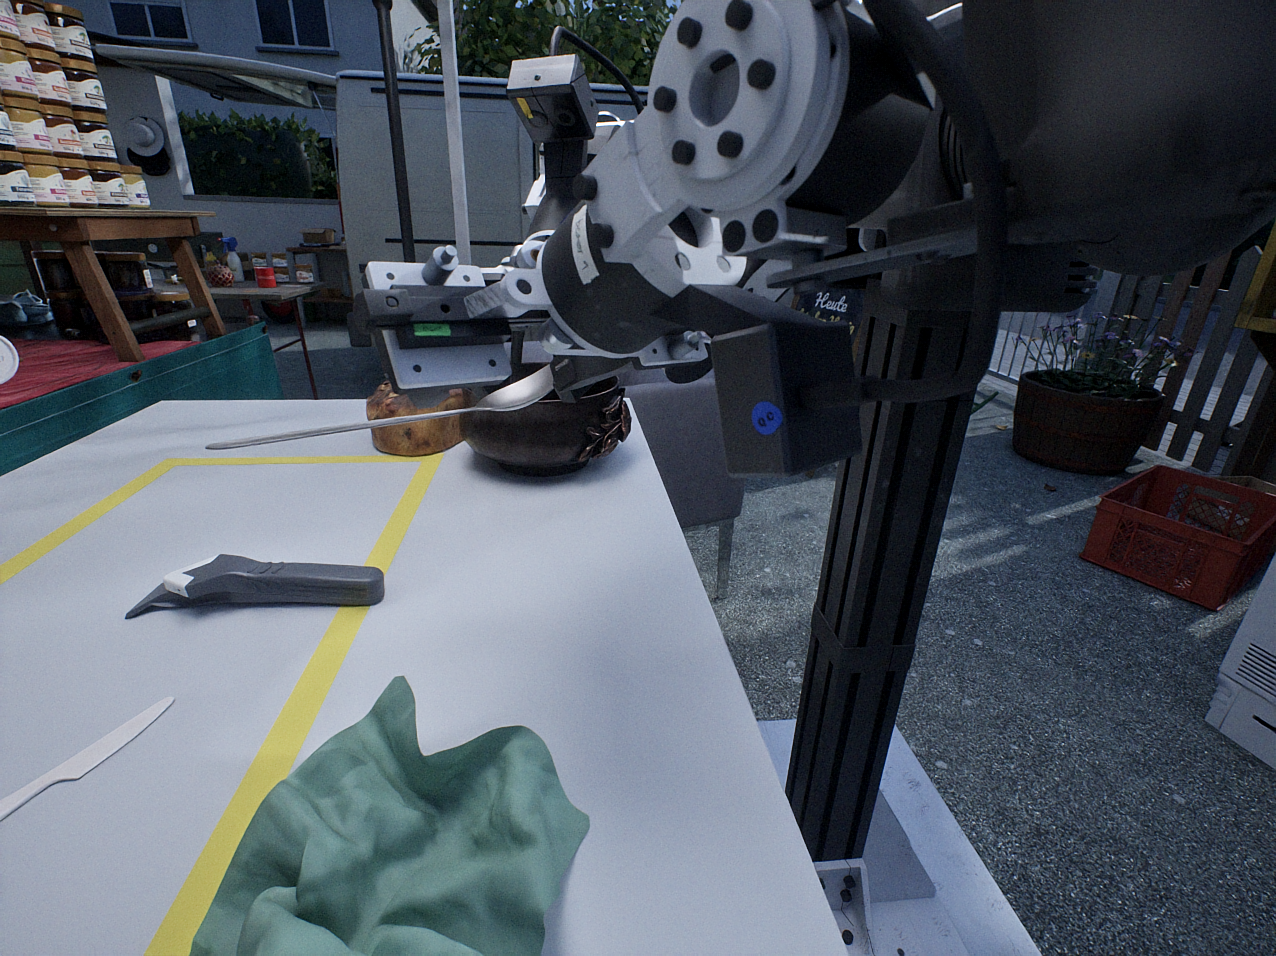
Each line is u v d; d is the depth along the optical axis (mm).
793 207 154
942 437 431
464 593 547
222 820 338
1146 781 1332
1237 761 1391
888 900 614
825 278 171
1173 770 1362
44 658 454
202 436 896
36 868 311
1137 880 1128
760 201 149
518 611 525
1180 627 1860
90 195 1327
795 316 183
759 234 151
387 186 3511
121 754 377
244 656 462
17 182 1157
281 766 372
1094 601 1976
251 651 468
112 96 5624
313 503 704
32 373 1186
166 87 5749
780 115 134
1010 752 1395
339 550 609
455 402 873
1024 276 336
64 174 1283
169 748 382
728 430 176
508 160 3535
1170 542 2002
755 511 2514
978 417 3865
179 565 575
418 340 205
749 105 137
